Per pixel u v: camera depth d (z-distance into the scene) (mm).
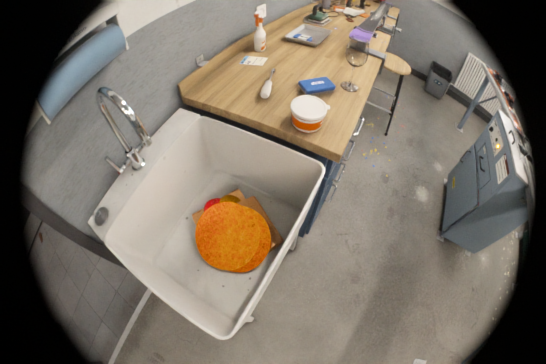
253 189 1013
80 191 548
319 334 1182
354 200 1606
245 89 812
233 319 754
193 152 861
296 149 781
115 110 571
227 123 850
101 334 1058
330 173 887
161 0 467
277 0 998
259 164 862
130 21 427
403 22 1969
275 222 942
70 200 514
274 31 1099
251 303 510
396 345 1102
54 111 297
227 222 866
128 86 572
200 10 639
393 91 2265
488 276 1242
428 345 1063
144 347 1075
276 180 888
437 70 1988
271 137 794
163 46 608
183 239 900
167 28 572
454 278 1285
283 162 783
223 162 982
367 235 1481
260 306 1271
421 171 1737
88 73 340
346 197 1617
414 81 2437
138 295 1253
